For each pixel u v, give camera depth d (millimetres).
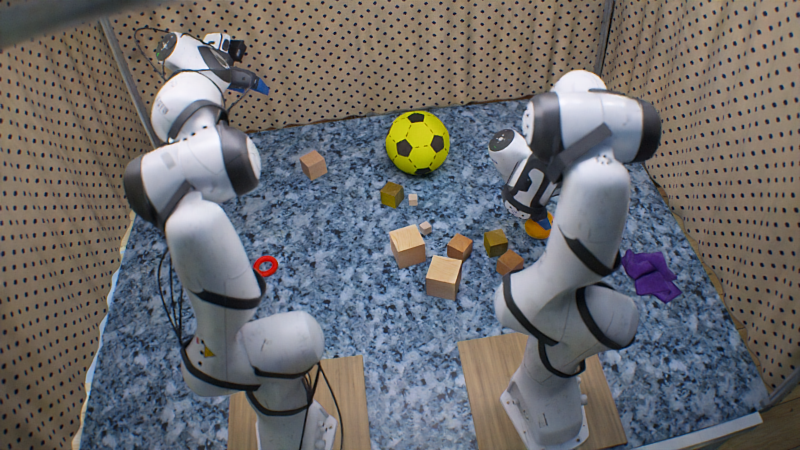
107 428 1125
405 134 1547
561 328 859
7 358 905
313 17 1627
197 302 752
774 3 927
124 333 1319
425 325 1300
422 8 1651
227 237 736
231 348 804
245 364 827
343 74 1801
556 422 1018
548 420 1020
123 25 1528
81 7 269
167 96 757
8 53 1008
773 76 975
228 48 1234
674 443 1037
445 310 1327
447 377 1198
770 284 1094
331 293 1383
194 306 766
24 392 949
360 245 1493
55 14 268
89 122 1406
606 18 1703
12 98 1026
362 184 1668
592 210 729
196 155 740
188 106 758
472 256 1442
